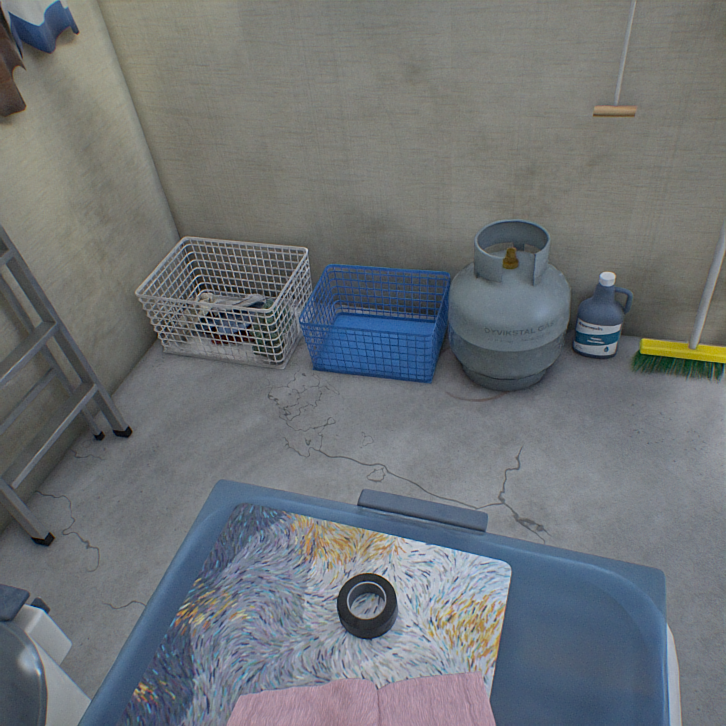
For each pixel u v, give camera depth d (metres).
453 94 1.873
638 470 1.852
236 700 0.585
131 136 2.224
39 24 1.767
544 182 1.967
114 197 2.183
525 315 1.884
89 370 1.964
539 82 1.785
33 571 1.824
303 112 2.046
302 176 2.201
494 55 1.773
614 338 2.116
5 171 1.775
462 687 0.571
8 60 1.709
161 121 2.224
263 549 0.691
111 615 1.704
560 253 2.109
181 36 2.002
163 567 1.788
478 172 2.006
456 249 2.212
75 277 2.063
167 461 2.056
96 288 2.157
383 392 2.172
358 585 0.630
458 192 2.070
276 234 2.399
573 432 1.970
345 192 2.192
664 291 2.094
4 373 1.695
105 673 1.599
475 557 0.659
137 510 1.933
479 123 1.906
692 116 1.734
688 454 1.874
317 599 0.644
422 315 2.387
